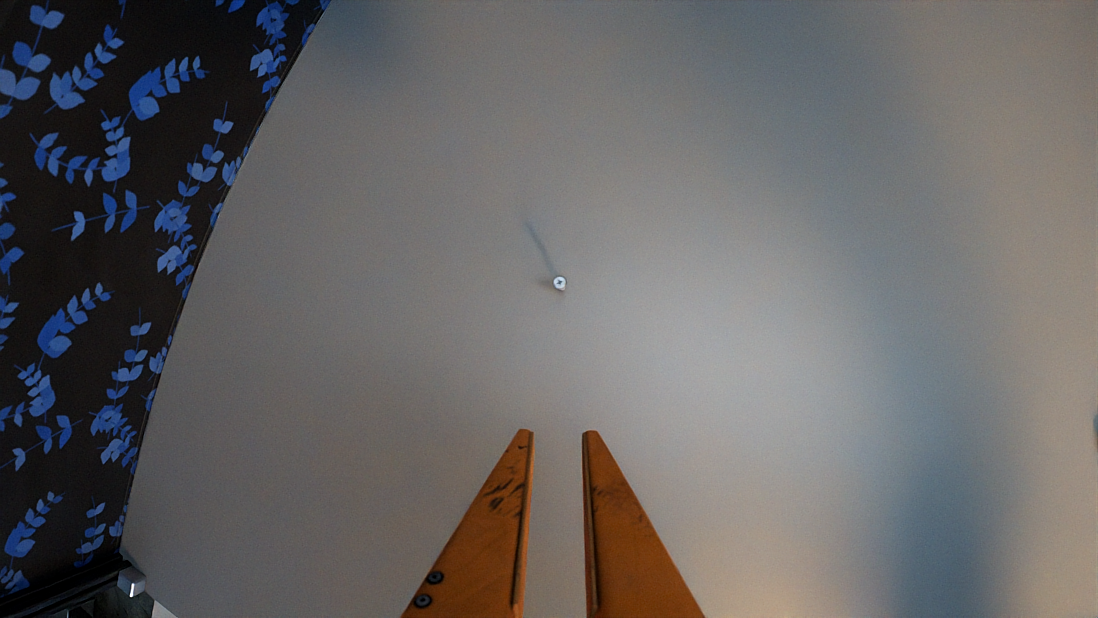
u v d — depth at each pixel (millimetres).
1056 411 308
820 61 340
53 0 165
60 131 204
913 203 328
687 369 332
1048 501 303
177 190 311
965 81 331
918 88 334
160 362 354
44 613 250
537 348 339
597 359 336
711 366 331
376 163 356
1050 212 319
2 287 199
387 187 354
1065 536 299
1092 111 320
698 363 332
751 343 330
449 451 338
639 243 340
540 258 343
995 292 319
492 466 336
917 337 322
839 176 334
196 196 332
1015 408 312
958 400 316
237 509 346
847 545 315
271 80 354
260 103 355
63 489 278
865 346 325
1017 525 304
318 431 345
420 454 339
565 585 327
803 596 315
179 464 351
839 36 340
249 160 364
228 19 284
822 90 338
